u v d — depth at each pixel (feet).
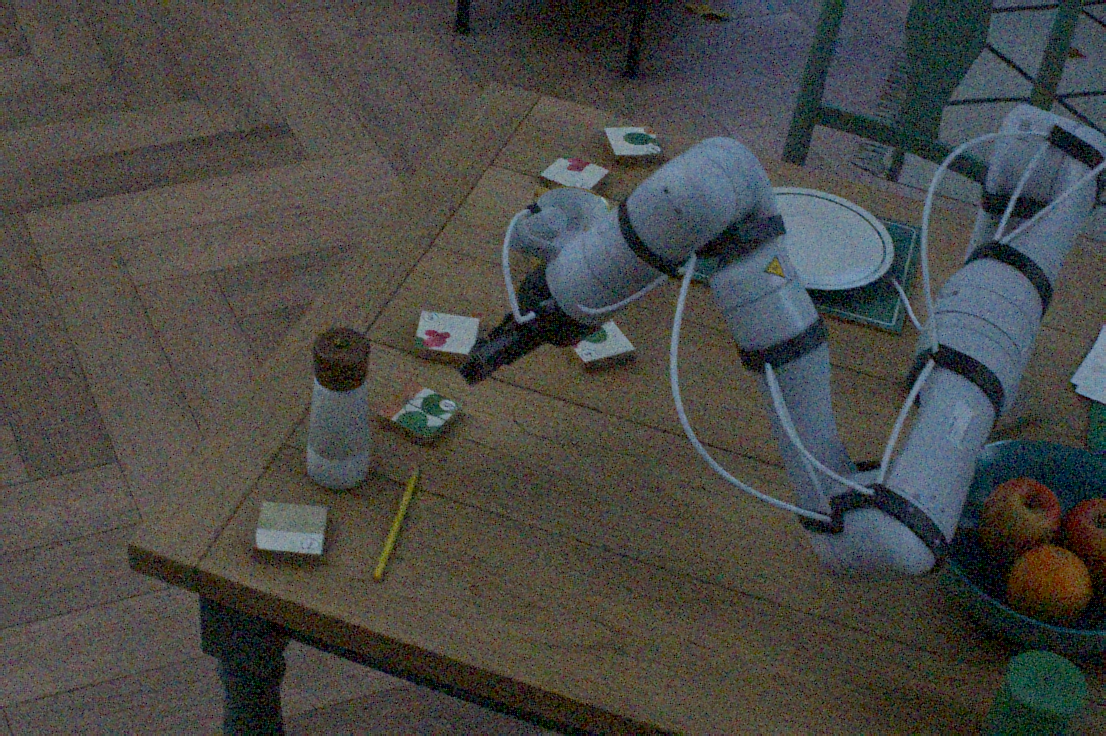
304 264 10.344
